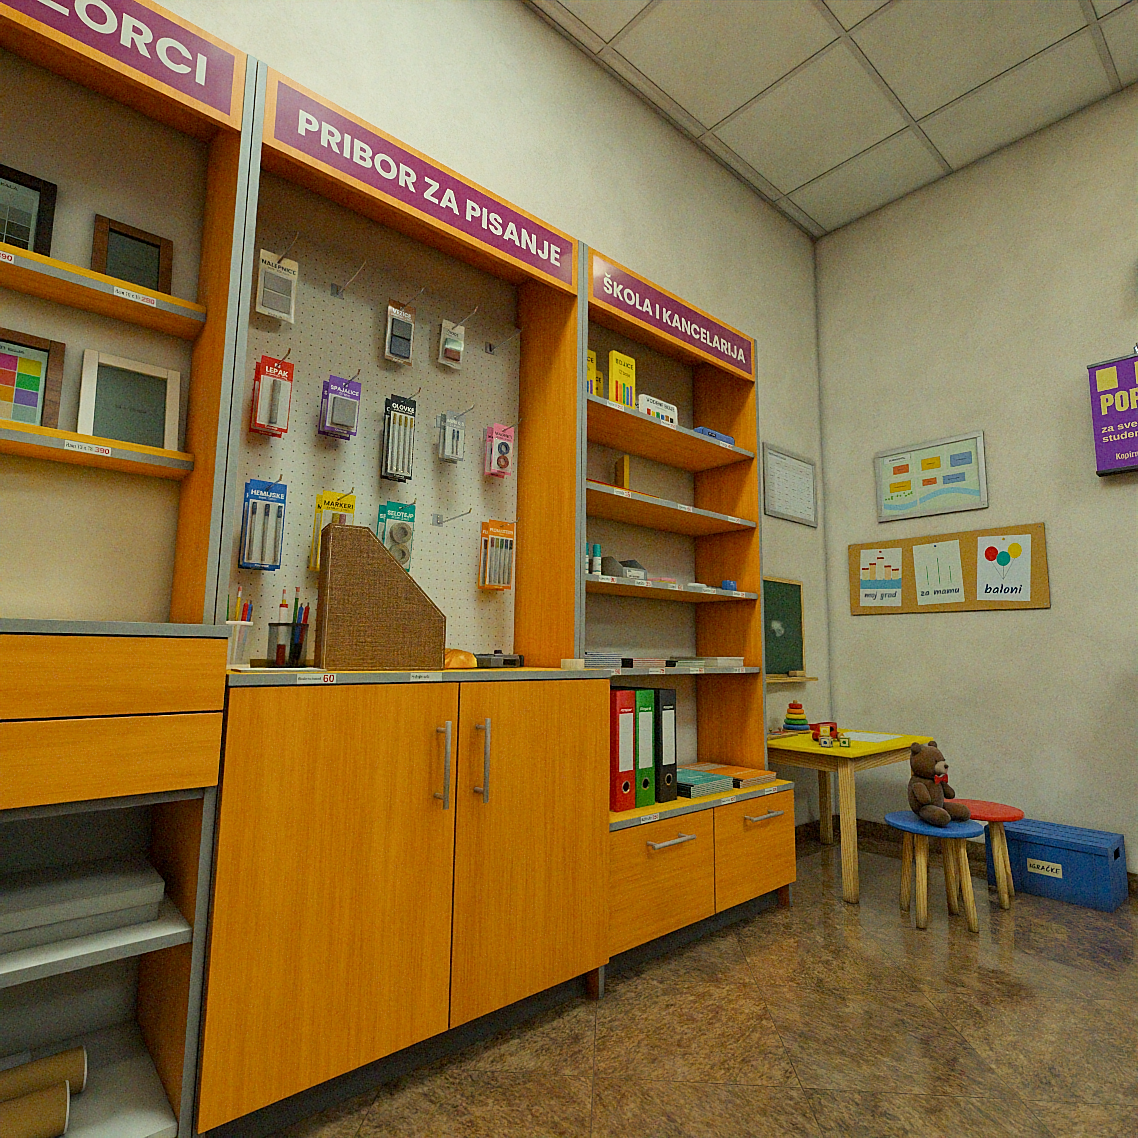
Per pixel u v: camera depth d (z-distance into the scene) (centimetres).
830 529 331.9
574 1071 130.9
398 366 178.8
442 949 130.5
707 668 214.5
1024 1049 140.0
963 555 284.4
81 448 123.0
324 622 132.5
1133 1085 128.6
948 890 214.6
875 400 320.5
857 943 190.8
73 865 116.5
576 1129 115.0
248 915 108.2
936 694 288.4
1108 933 199.7
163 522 140.8
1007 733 267.3
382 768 125.5
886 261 322.5
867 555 315.6
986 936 196.6
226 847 107.0
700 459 246.3
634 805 181.4
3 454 124.4
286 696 115.1
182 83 123.5
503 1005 138.5
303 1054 112.0
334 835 118.5
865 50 242.5
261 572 151.1
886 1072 131.7
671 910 177.6
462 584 186.3
